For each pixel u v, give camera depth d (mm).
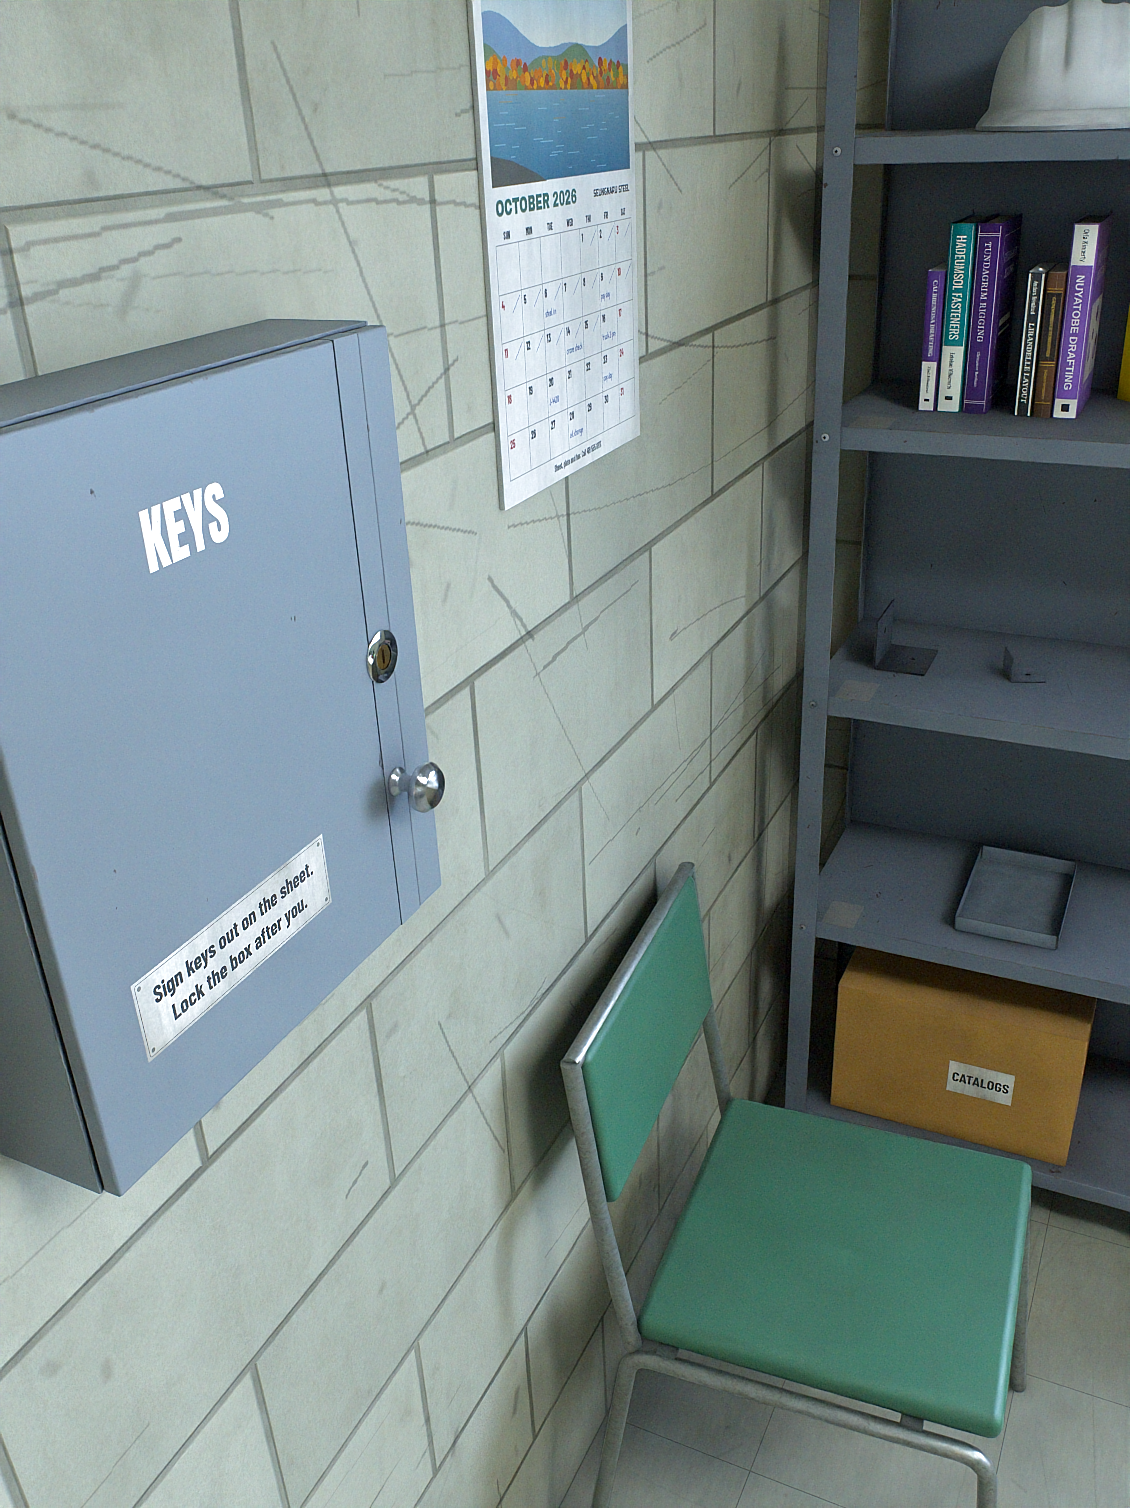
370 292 905
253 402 680
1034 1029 1952
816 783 1903
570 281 1163
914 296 1872
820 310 1615
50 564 575
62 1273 782
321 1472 1113
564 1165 1523
